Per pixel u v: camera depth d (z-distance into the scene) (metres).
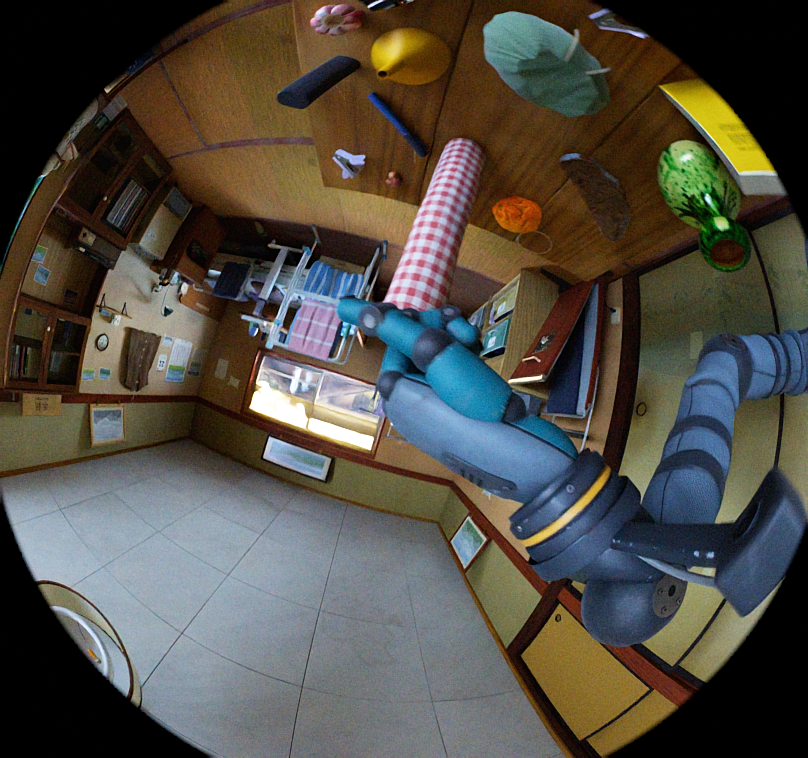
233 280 1.953
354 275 2.080
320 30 0.069
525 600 1.110
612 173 0.201
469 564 1.754
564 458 0.098
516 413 0.110
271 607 0.982
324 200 1.373
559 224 0.354
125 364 1.426
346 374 3.000
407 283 0.228
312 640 0.859
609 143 0.159
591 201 0.261
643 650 0.288
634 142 0.133
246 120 0.664
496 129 0.221
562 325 1.188
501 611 1.238
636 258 0.953
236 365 2.865
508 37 0.057
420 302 0.227
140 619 0.341
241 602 0.905
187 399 2.543
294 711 0.350
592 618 0.067
